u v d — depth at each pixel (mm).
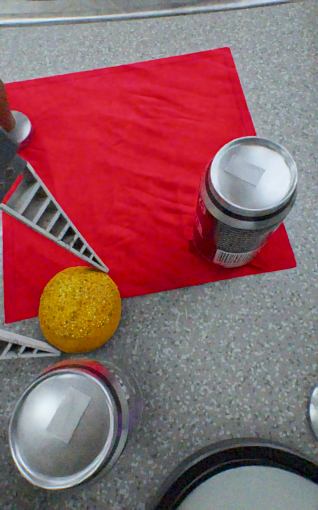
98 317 272
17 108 382
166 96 381
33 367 293
